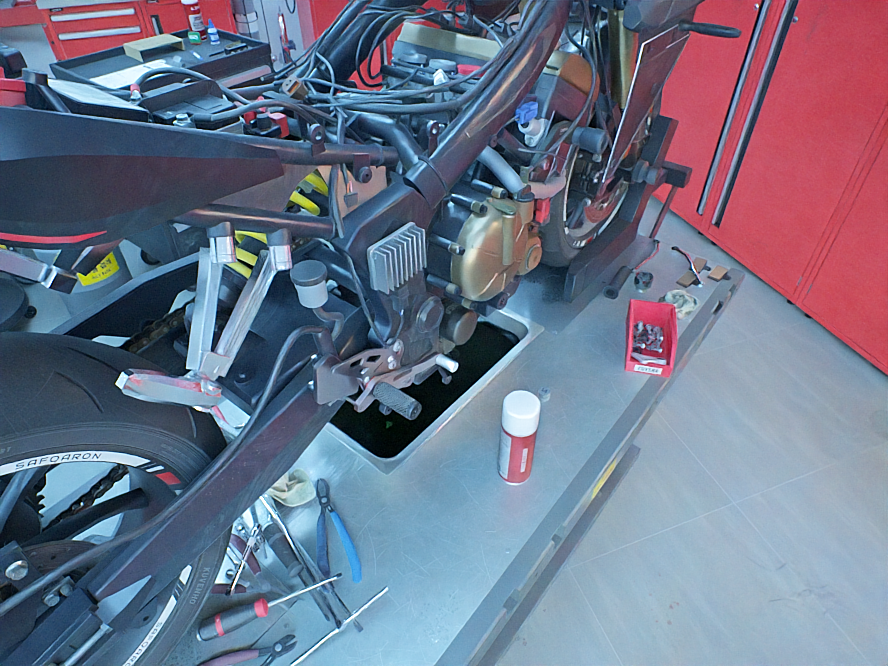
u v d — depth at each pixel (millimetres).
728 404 2184
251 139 586
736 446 2041
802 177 2371
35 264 724
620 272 1589
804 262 2458
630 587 1675
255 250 762
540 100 898
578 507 1097
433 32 1010
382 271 720
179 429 692
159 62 2328
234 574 975
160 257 2593
